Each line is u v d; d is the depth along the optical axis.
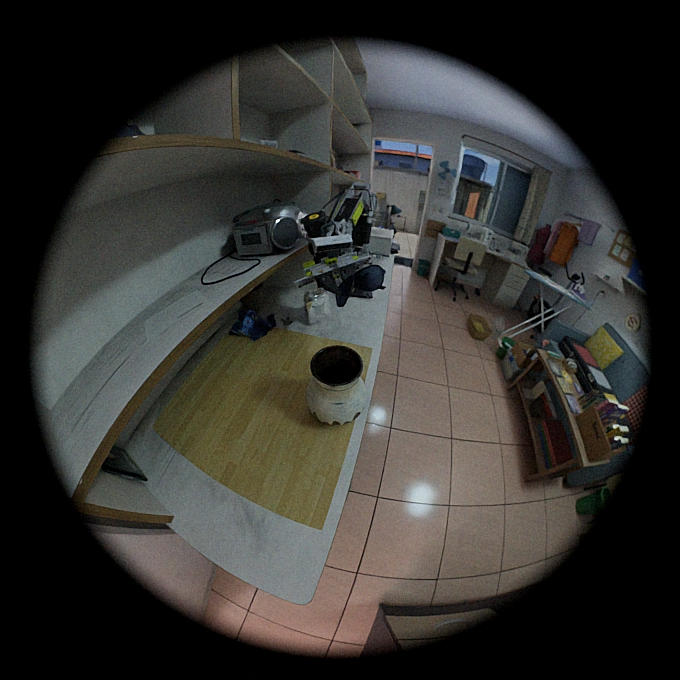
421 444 0.997
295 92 0.257
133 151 0.062
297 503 0.265
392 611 0.277
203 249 0.449
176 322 0.270
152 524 0.281
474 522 0.610
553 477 0.626
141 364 0.196
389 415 1.147
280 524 0.234
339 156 1.129
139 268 0.274
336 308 0.701
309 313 0.589
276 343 0.558
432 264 2.590
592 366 0.708
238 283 0.369
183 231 0.358
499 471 0.796
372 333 0.603
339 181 1.031
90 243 0.137
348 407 0.315
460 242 1.757
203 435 0.337
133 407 0.157
